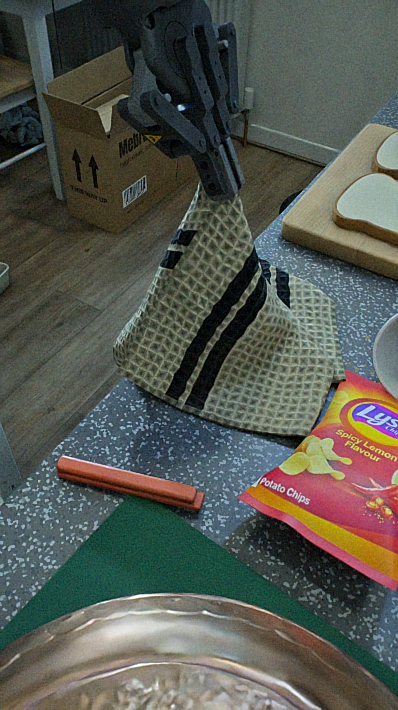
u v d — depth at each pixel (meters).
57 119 1.948
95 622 0.225
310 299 0.557
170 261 0.463
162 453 0.448
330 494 0.374
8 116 2.605
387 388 0.470
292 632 0.228
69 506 0.416
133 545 0.393
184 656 0.204
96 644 0.211
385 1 2.036
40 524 0.406
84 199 2.140
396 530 0.357
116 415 0.471
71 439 0.454
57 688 0.197
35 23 1.833
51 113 1.937
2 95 1.925
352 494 0.372
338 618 0.368
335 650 0.232
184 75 0.353
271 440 0.459
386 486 0.375
